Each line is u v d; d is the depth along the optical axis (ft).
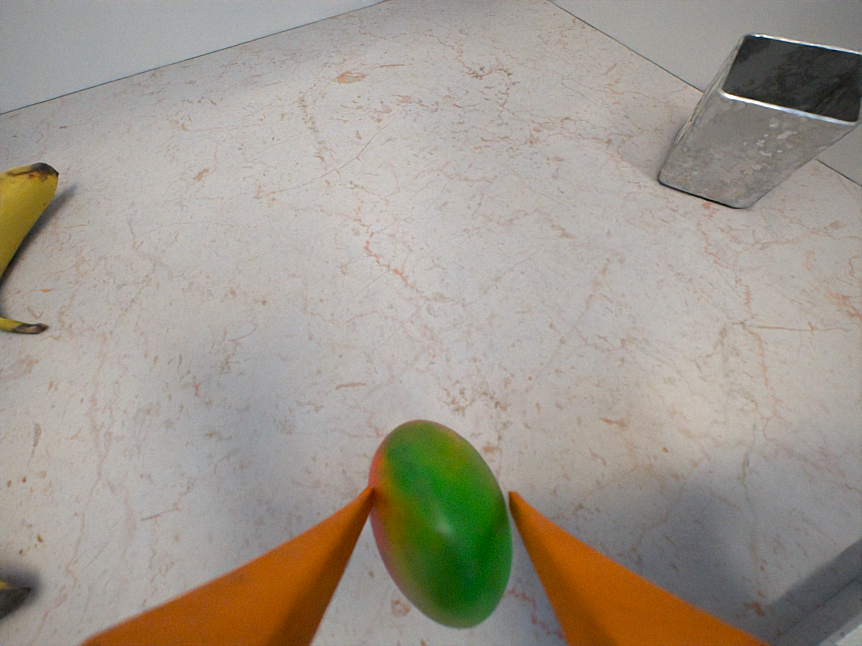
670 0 1.040
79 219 0.984
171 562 0.562
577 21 1.338
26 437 0.682
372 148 1.047
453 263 0.815
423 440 0.431
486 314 0.742
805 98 0.792
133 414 0.689
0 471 0.653
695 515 0.542
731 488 0.557
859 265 0.736
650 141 0.973
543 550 0.268
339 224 0.902
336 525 0.294
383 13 1.494
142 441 0.661
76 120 1.245
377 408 0.660
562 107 1.079
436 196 0.927
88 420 0.690
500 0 1.475
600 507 0.557
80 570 0.565
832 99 0.728
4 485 0.640
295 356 0.726
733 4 0.913
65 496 0.623
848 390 0.616
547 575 0.257
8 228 0.891
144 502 0.608
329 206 0.938
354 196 0.950
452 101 1.137
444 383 0.675
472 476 0.382
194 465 0.633
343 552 0.285
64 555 0.577
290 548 0.249
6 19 1.127
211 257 0.878
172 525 0.588
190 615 0.173
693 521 0.539
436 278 0.797
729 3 0.919
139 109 1.251
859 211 0.805
